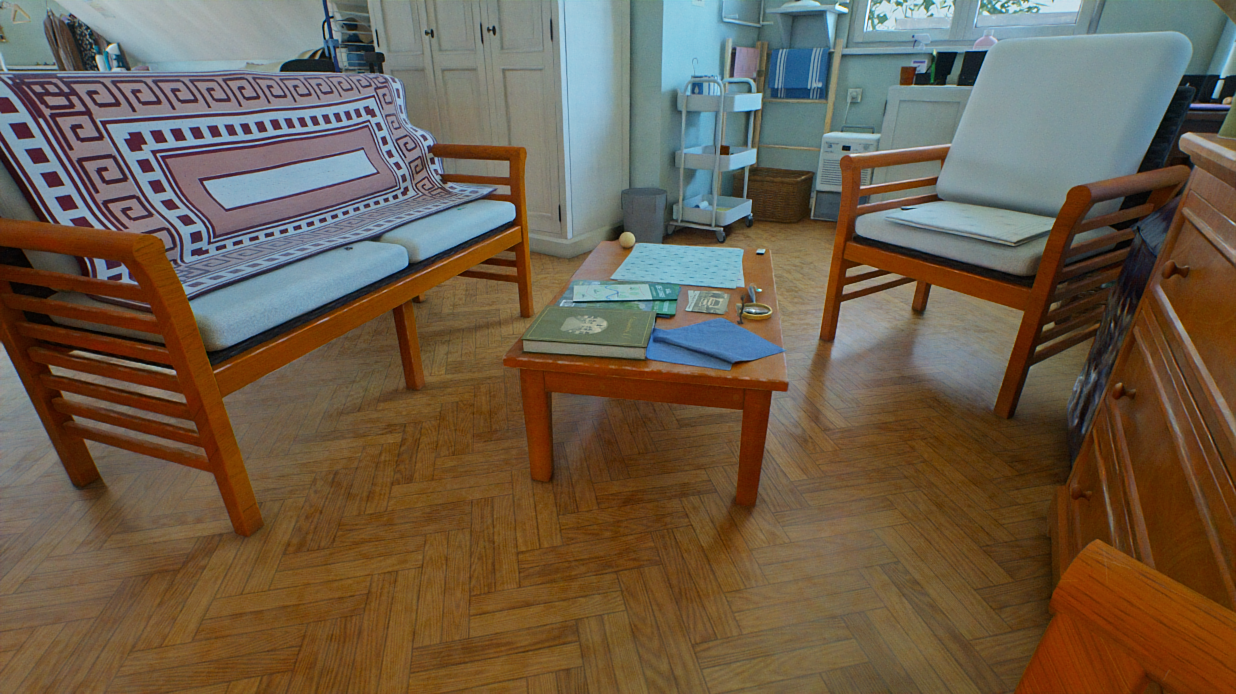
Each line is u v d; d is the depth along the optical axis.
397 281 1.492
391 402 1.624
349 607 1.001
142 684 0.875
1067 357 1.876
